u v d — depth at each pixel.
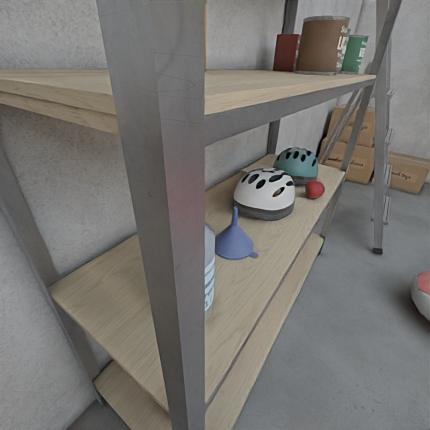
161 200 0.142
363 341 0.995
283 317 0.945
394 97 2.312
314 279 1.276
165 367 0.263
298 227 0.753
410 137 2.367
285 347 0.963
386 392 0.841
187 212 0.159
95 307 0.488
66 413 0.711
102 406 0.782
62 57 0.432
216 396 0.714
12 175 0.415
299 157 0.961
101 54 0.484
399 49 2.158
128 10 0.101
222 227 0.740
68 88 0.157
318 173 1.143
